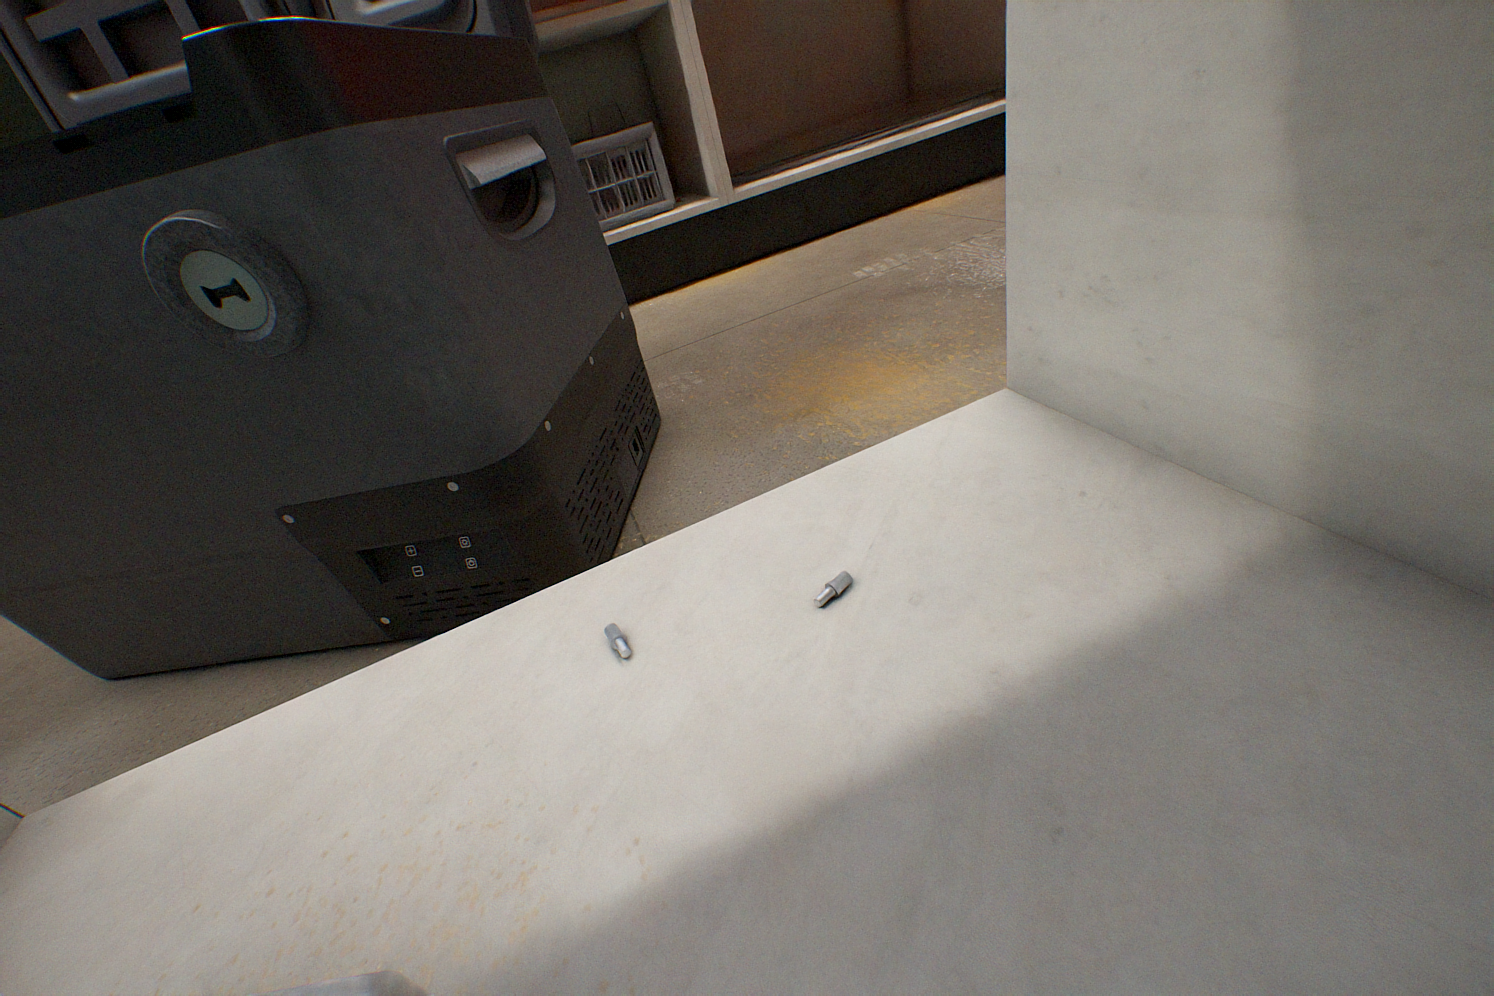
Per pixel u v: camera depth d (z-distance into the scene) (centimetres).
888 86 184.4
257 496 48.5
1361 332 21.4
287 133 33.9
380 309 38.9
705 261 141.6
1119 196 27.4
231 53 32.1
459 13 60.9
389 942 20.6
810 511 34.2
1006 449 34.5
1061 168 29.6
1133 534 27.2
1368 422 22.3
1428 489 21.5
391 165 37.6
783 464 69.0
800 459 69.0
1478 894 15.4
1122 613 24.0
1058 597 25.4
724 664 26.8
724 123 172.8
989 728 21.5
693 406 87.1
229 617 58.2
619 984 18.0
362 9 61.3
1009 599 25.9
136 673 64.8
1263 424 25.6
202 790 28.2
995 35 151.1
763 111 175.1
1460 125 17.7
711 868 19.9
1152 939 16.0
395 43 40.6
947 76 170.4
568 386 56.0
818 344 94.6
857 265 122.8
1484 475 20.1
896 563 29.3
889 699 23.4
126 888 25.0
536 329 51.7
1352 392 22.3
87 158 35.4
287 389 42.6
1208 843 17.4
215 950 21.9
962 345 82.5
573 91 141.2
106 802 29.1
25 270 39.2
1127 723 20.5
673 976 17.8
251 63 32.4
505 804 23.7
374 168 36.5
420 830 23.7
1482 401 19.5
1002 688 22.7
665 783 22.8
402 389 42.0
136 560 53.5
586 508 57.1
